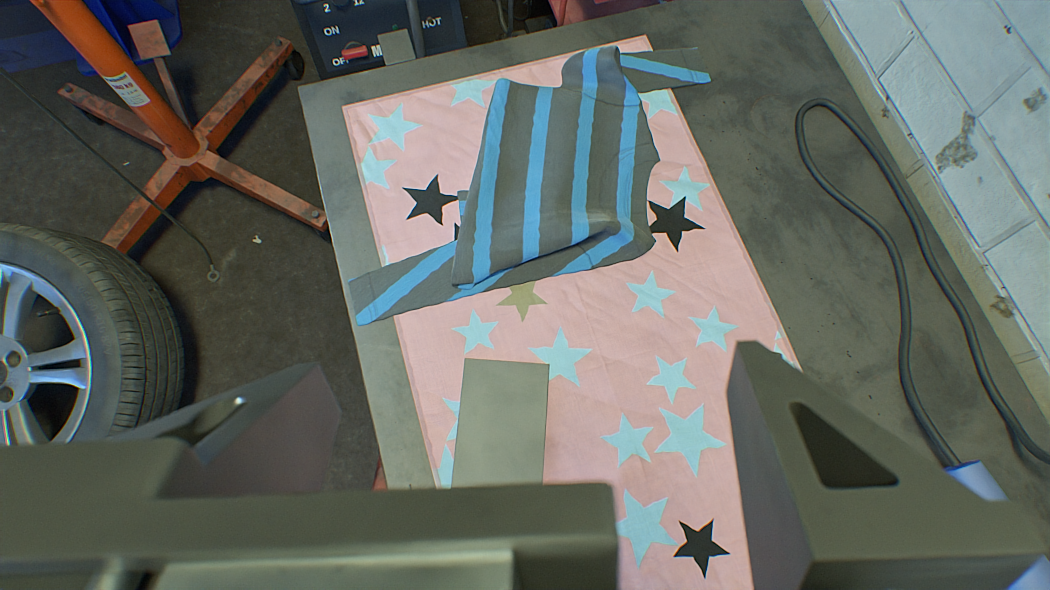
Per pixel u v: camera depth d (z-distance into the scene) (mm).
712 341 595
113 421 1184
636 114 679
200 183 1656
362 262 616
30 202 1625
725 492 548
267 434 104
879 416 575
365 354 584
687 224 637
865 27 700
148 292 1310
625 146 665
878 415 576
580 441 560
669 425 567
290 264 1582
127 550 70
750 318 603
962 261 659
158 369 1268
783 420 106
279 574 69
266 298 1550
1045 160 543
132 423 1215
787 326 603
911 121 673
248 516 72
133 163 1671
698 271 620
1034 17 518
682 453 558
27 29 1773
